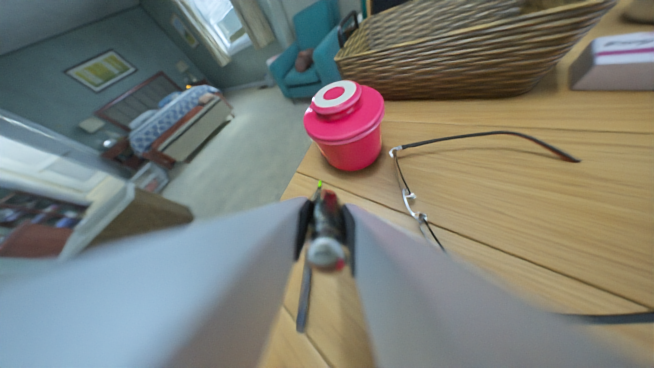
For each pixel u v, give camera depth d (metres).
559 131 0.142
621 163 0.115
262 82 3.189
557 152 0.127
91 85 2.921
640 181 0.106
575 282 0.093
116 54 3.107
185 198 1.667
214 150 2.155
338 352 0.116
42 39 2.490
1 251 0.795
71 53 2.718
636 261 0.089
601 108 0.139
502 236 0.117
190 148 2.190
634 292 0.084
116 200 1.175
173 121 2.392
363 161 0.184
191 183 1.827
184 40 3.495
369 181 0.190
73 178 3.739
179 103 2.556
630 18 0.175
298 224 0.060
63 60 2.667
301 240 0.061
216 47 2.858
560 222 0.110
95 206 2.906
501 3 0.225
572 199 0.114
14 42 2.219
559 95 0.160
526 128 0.155
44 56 2.529
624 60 0.131
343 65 0.255
